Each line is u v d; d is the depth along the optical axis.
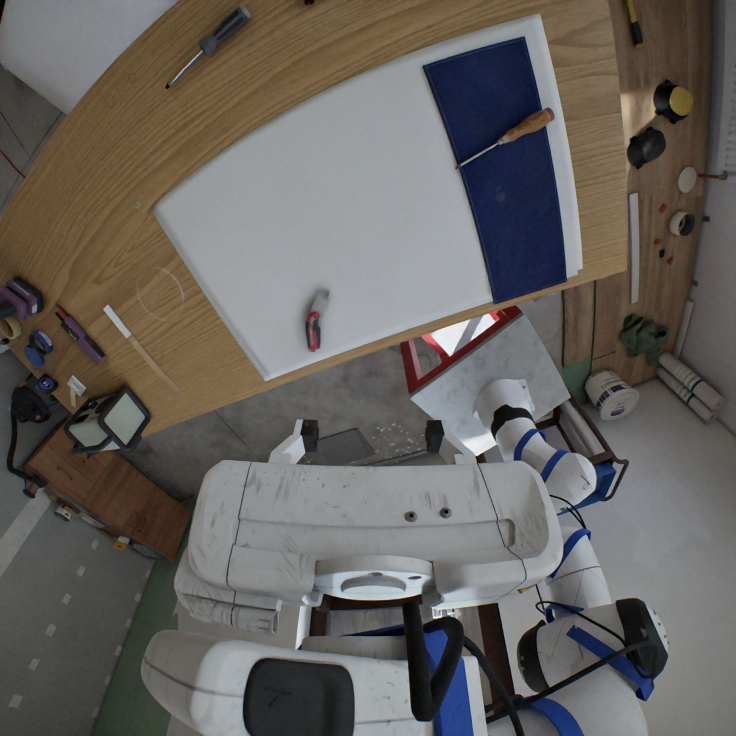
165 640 0.058
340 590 0.129
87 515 1.749
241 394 0.839
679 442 1.254
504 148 0.431
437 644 0.078
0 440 1.404
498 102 0.379
